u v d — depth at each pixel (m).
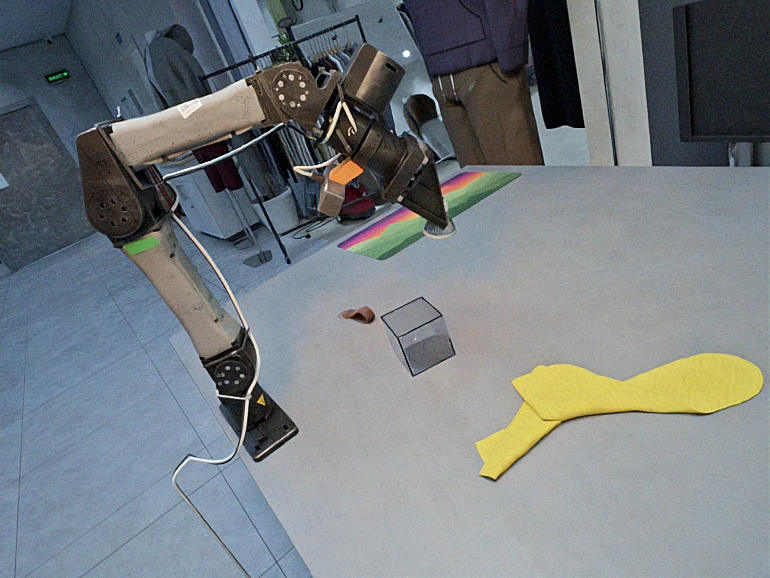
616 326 0.675
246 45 4.206
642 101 1.509
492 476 0.525
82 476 2.288
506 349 0.713
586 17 1.504
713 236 0.780
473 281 0.918
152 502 1.961
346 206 3.990
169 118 0.552
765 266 0.677
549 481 0.506
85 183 0.548
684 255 0.763
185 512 1.847
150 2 4.245
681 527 0.424
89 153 0.537
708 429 0.495
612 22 1.454
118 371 3.184
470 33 1.443
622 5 1.409
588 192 1.085
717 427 0.494
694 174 0.986
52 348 4.041
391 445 0.626
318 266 1.259
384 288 1.020
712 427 0.496
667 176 1.020
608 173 1.138
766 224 0.759
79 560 1.820
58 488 2.270
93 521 1.984
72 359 3.661
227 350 0.682
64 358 3.739
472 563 0.460
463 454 0.574
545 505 0.485
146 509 1.937
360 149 0.602
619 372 0.601
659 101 1.471
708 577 0.386
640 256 0.801
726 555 0.395
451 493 0.534
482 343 0.745
